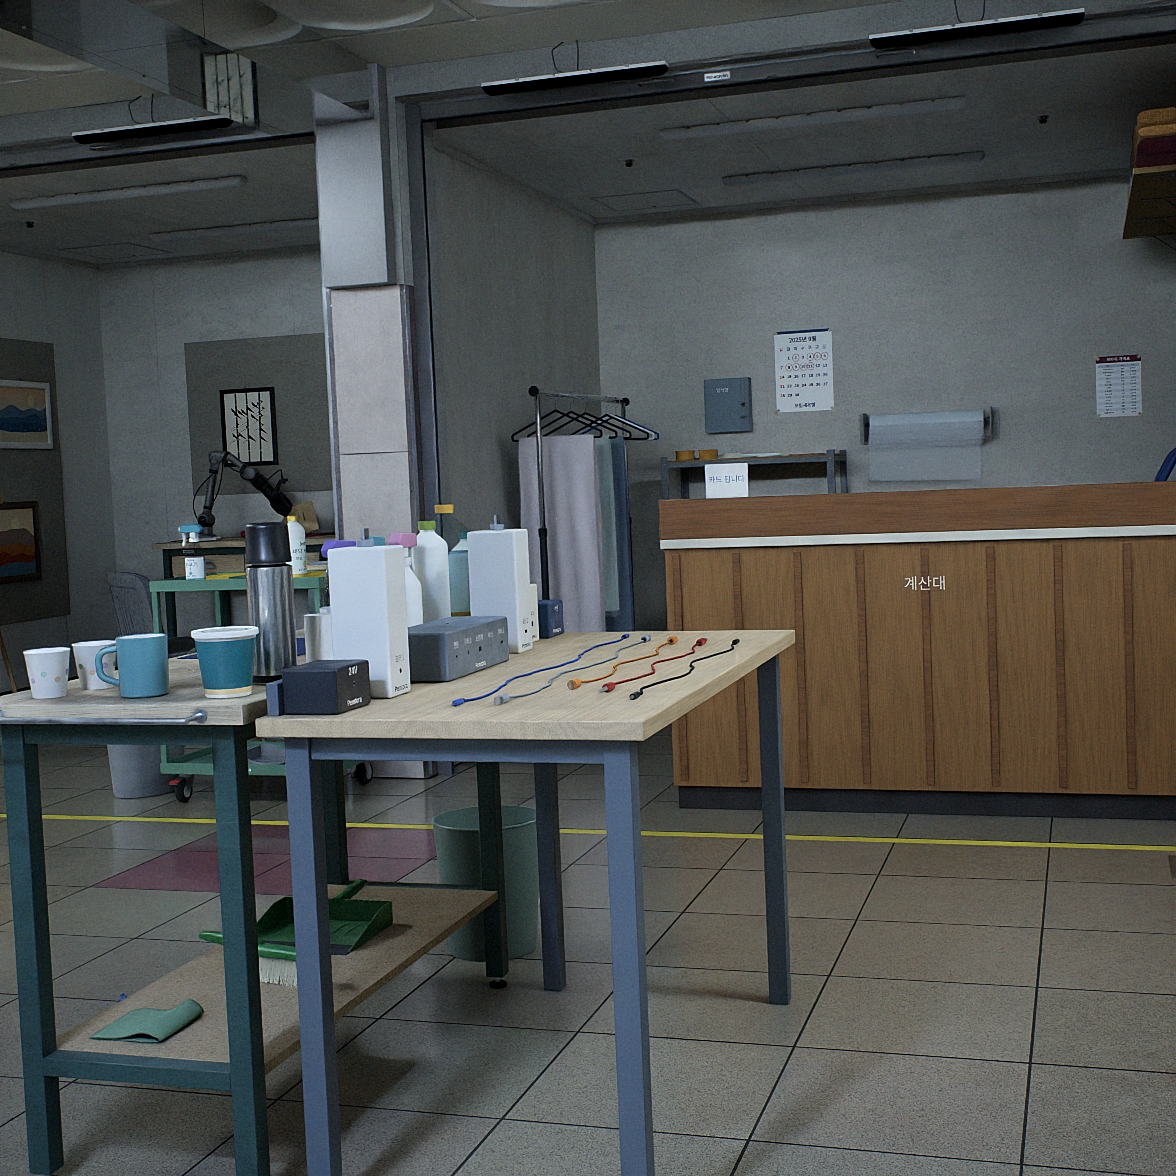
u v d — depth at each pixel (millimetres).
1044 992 3326
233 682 2444
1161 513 4735
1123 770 4841
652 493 8555
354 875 4570
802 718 5116
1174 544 4749
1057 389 7896
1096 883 4153
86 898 4442
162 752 5736
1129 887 4102
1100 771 4861
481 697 2465
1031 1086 2833
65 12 4374
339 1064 3082
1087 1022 3140
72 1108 2921
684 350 8444
